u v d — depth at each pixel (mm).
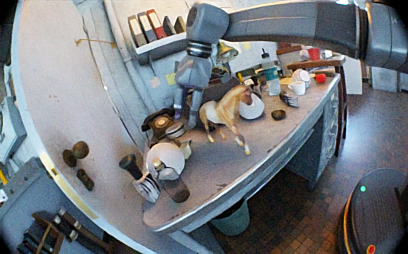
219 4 926
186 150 359
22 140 413
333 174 648
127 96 852
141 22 573
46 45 159
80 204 192
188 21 218
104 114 580
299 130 288
